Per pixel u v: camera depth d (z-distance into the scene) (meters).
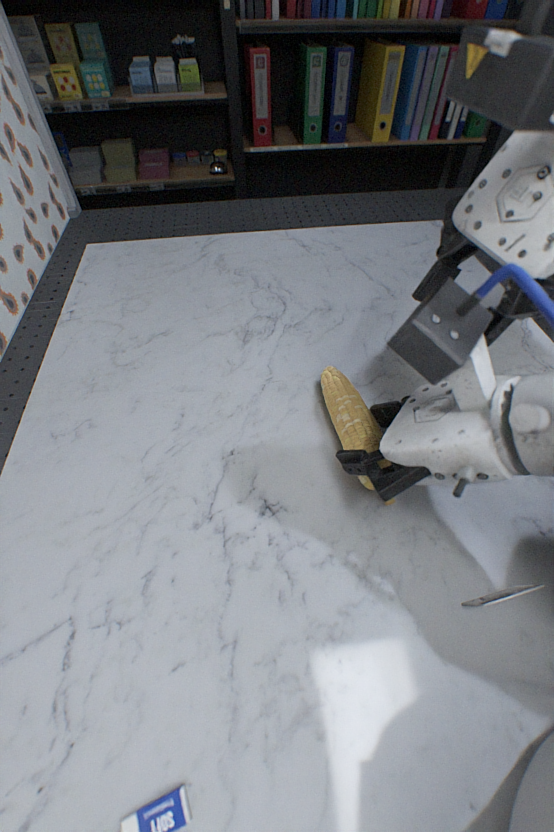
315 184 2.036
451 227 0.326
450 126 1.650
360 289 0.654
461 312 0.255
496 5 1.352
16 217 0.623
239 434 0.458
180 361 0.539
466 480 0.270
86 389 0.504
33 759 0.270
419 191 0.936
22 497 0.404
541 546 0.371
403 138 1.654
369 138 1.669
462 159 1.959
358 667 0.308
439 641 0.319
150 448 0.444
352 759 0.271
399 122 1.646
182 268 0.697
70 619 0.329
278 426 0.465
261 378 0.517
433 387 0.354
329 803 0.256
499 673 0.304
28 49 1.336
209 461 0.433
